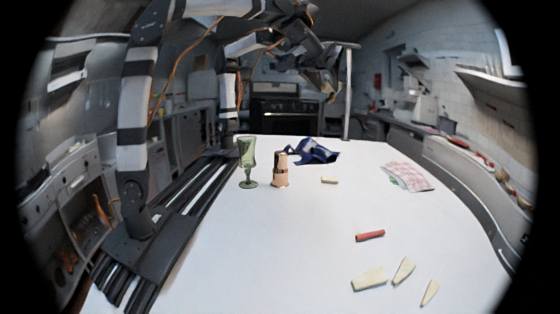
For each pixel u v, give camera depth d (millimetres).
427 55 1273
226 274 278
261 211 471
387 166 737
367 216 439
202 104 2866
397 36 1816
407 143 1229
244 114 4219
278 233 393
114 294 129
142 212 262
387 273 257
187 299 211
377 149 1067
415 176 589
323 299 230
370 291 228
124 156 217
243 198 528
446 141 720
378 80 2758
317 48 355
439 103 1309
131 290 180
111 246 225
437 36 881
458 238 263
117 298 132
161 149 1669
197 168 664
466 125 888
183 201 446
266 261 315
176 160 2059
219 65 677
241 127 4574
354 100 4332
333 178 630
